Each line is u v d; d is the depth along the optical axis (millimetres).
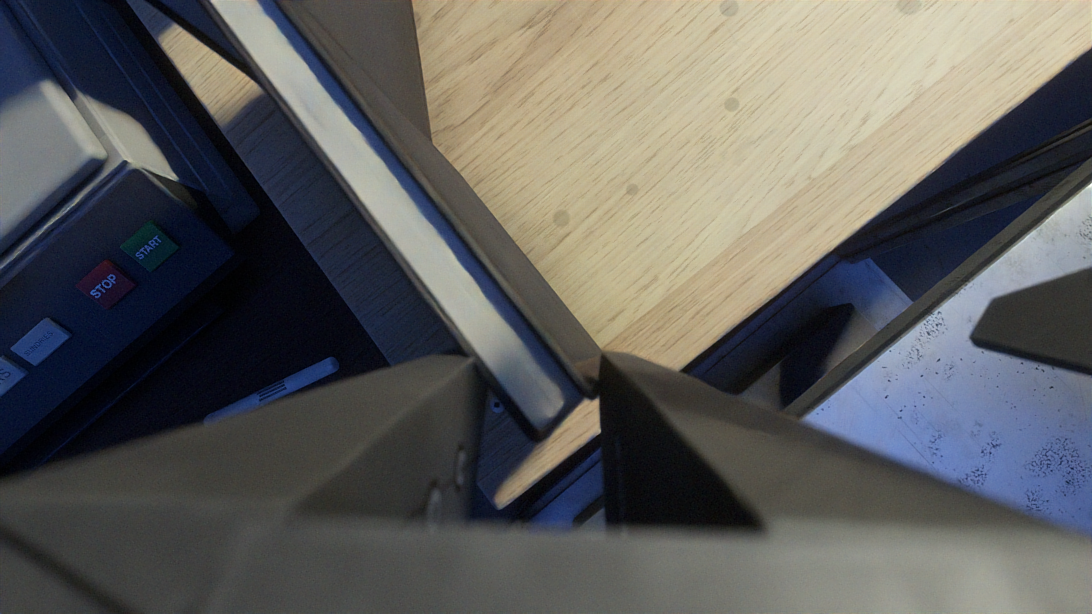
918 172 290
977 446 355
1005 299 110
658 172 310
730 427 52
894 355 366
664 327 303
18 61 352
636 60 316
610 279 309
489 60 329
